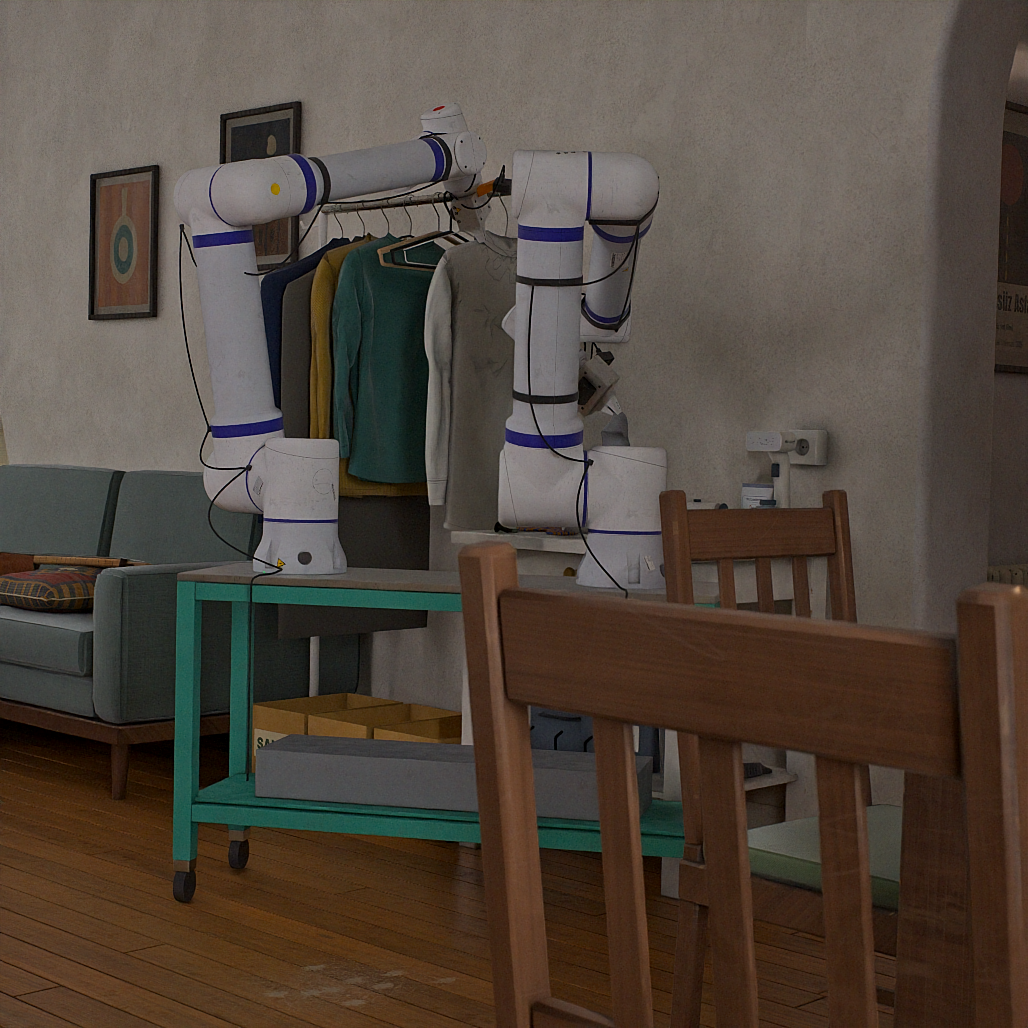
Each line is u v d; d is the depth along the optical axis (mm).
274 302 4897
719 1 4538
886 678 904
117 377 6390
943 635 886
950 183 4163
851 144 4275
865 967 950
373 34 5436
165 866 4152
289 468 3842
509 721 1117
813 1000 3267
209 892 3928
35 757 5482
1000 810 862
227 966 3387
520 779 1125
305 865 4194
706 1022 3128
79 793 4959
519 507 3692
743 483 4416
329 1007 3160
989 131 4274
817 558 4255
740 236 4502
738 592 4080
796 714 949
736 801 997
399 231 5366
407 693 5365
